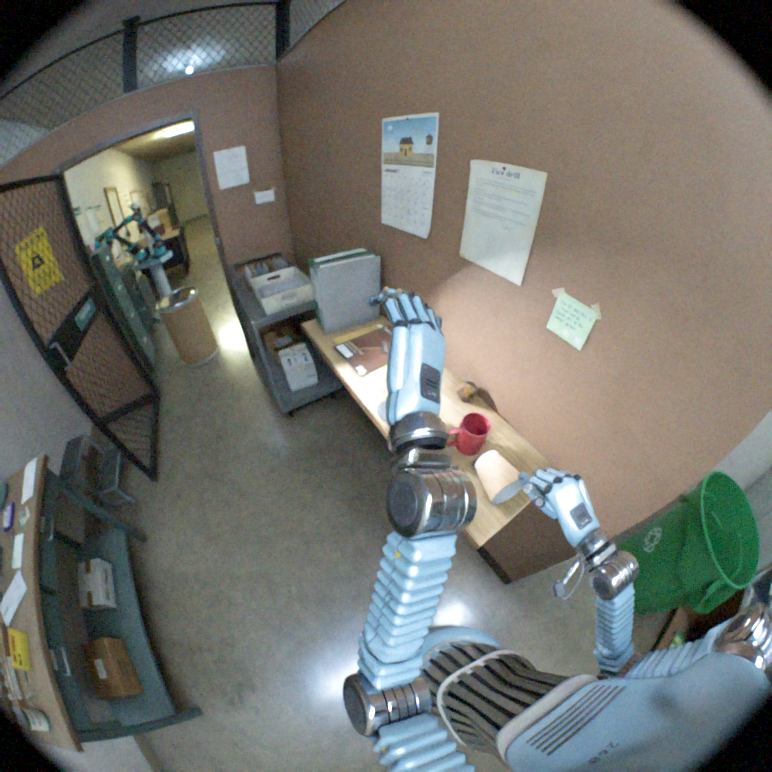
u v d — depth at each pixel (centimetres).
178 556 124.9
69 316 90.9
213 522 142.7
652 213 28.2
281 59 89.3
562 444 68.0
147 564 117.2
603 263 41.5
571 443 65.1
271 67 97.3
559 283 52.3
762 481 68.0
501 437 80.6
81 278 105.5
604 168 31.2
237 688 79.5
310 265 102.5
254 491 159.1
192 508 147.2
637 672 19.9
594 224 39.2
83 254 106.5
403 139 66.9
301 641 102.4
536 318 61.7
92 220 220.2
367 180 91.7
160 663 78.1
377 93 62.5
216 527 140.8
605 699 16.2
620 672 23.7
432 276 87.9
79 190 172.1
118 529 109.7
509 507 65.3
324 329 114.0
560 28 15.5
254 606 112.5
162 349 262.5
